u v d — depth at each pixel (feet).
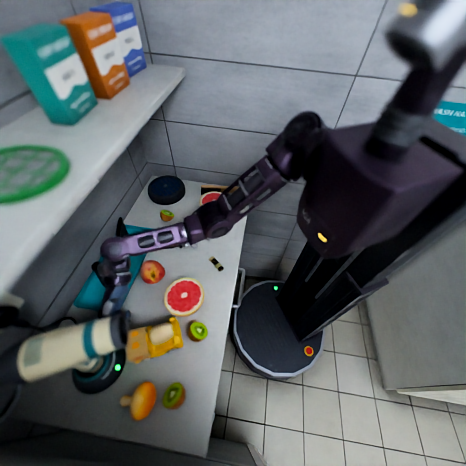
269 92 2.253
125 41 1.772
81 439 2.077
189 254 2.494
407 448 3.707
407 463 3.596
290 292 3.715
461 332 2.920
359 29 1.794
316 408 3.980
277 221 3.774
